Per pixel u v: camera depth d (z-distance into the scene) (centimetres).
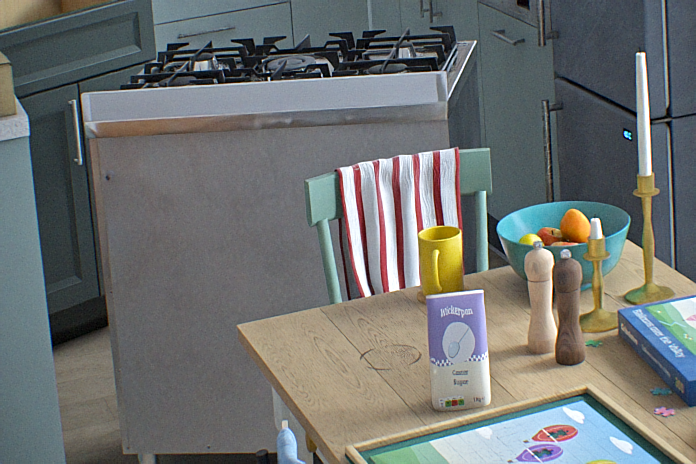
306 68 457.3
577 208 350.3
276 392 332.1
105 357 570.5
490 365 308.5
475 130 480.4
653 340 300.1
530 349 311.8
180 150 445.6
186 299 453.7
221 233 448.4
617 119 477.2
